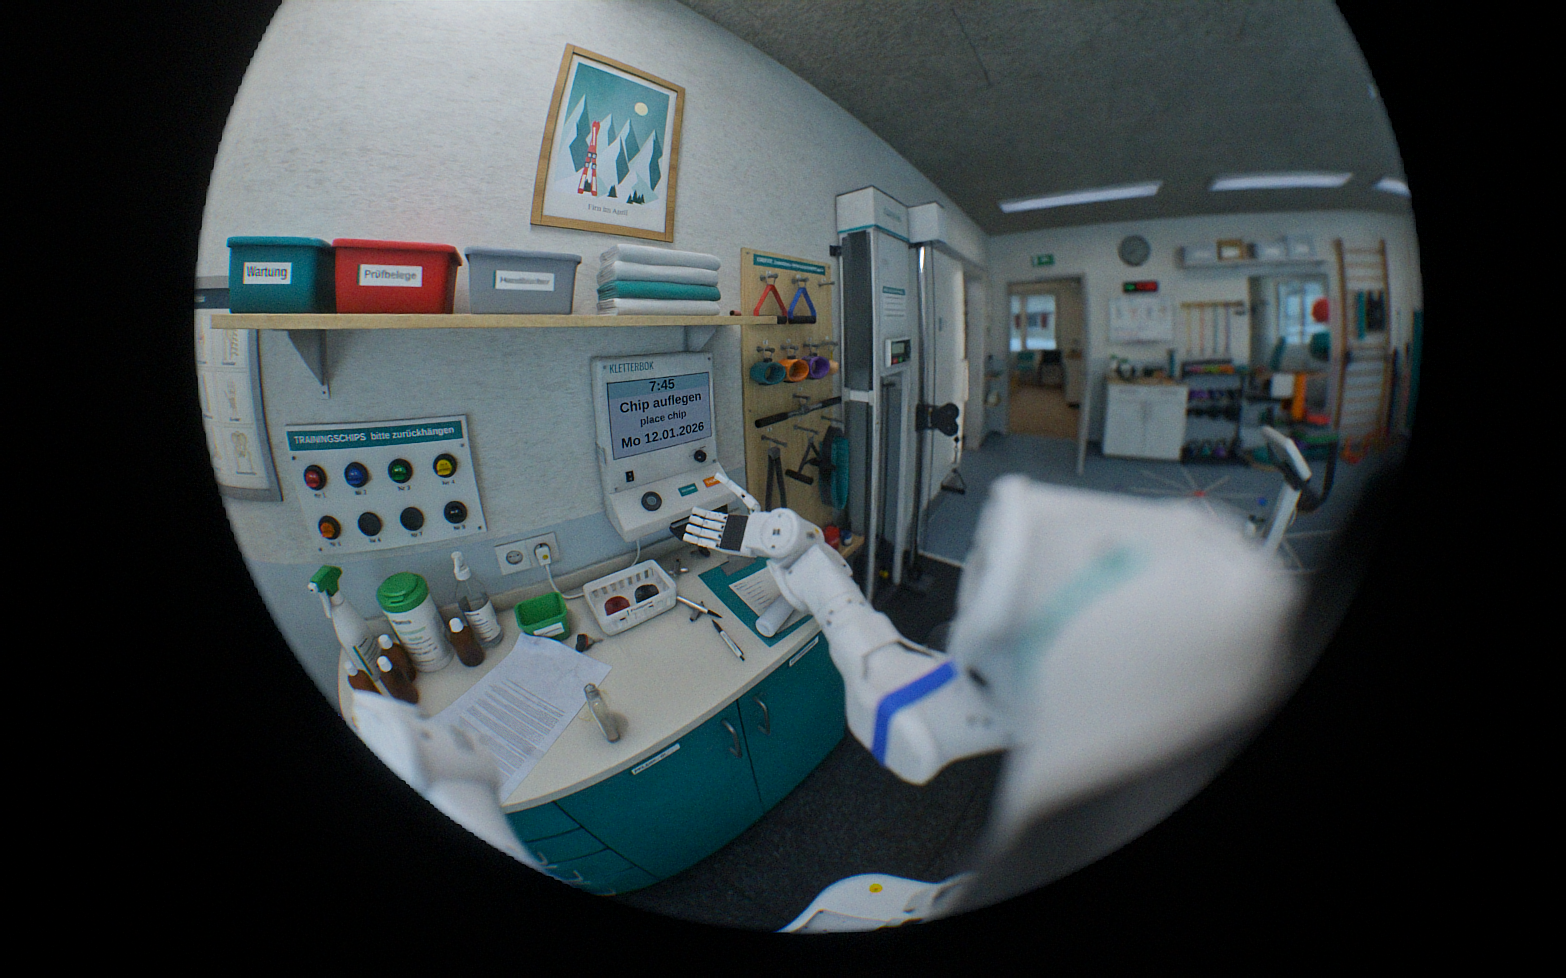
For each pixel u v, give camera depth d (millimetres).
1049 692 55
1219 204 2099
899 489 1662
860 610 368
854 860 296
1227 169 1495
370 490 342
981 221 3633
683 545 905
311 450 254
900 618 1428
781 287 1259
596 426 740
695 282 786
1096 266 3375
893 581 1651
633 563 763
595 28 713
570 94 690
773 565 483
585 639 477
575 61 685
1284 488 476
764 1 943
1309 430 1373
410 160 431
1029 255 3927
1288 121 760
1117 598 62
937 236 1585
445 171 494
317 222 286
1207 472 2041
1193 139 1326
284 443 208
